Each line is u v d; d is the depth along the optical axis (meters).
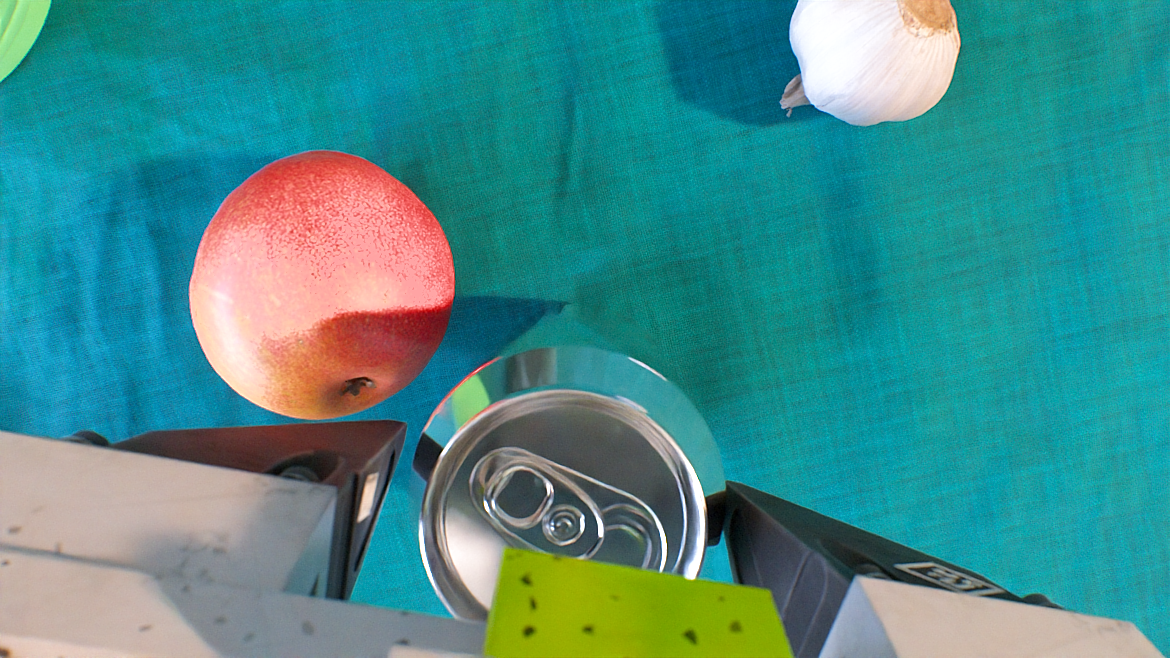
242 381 0.200
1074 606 0.274
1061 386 0.263
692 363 0.263
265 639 0.071
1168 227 0.256
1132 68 0.249
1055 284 0.259
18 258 0.260
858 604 0.102
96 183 0.257
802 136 0.253
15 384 0.266
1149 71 0.249
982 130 0.252
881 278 0.259
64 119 0.254
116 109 0.253
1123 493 0.268
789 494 0.269
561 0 0.248
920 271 0.258
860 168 0.254
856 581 0.103
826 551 0.120
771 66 0.250
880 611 0.098
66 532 0.079
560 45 0.250
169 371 0.265
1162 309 0.259
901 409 0.265
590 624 0.068
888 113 0.219
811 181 0.255
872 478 0.268
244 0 0.248
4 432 0.092
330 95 0.252
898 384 0.264
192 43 0.250
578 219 0.257
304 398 0.202
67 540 0.078
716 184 0.255
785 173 0.254
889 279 0.259
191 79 0.252
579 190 0.256
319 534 0.091
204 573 0.078
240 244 0.192
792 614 0.123
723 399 0.265
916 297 0.260
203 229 0.258
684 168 0.254
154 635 0.069
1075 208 0.255
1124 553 0.271
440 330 0.217
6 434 0.092
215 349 0.199
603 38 0.249
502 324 0.262
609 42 0.249
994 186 0.254
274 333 0.191
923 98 0.215
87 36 0.250
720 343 0.262
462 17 0.249
